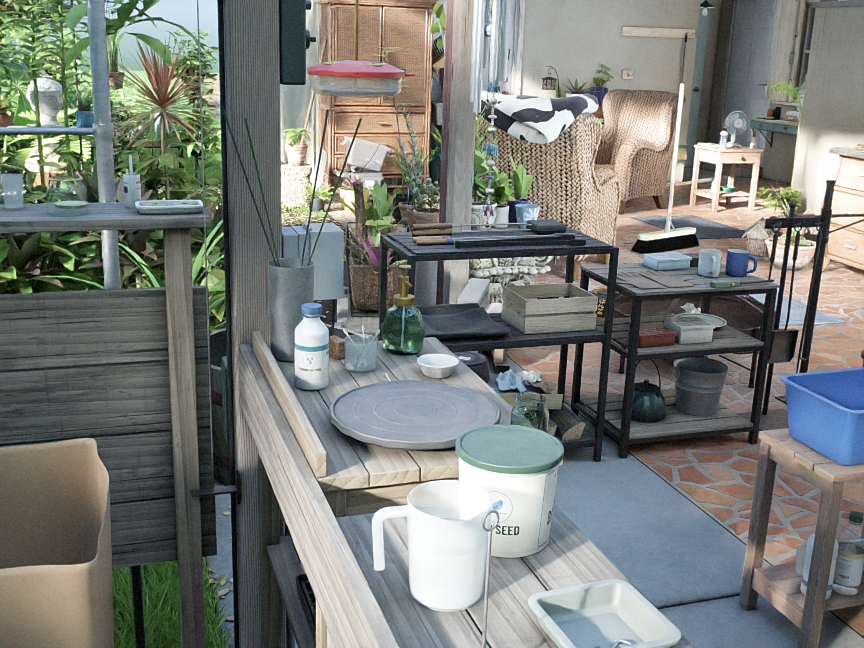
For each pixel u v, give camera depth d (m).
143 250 4.252
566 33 10.075
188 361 1.792
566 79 10.213
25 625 1.197
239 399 1.834
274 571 1.770
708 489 3.313
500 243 3.182
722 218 8.684
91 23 2.783
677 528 3.033
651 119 9.065
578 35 10.123
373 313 4.451
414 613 1.025
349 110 9.048
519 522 1.126
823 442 2.337
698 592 2.679
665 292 3.395
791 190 7.378
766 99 11.099
